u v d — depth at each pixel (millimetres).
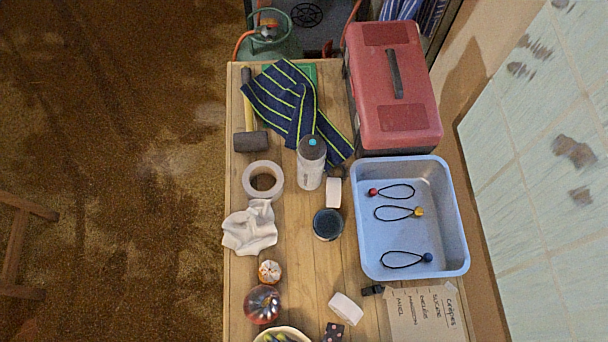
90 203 1917
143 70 2240
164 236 1861
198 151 2044
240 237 1077
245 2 1814
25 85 2179
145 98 2166
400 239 1098
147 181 1970
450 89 1406
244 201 1133
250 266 1059
